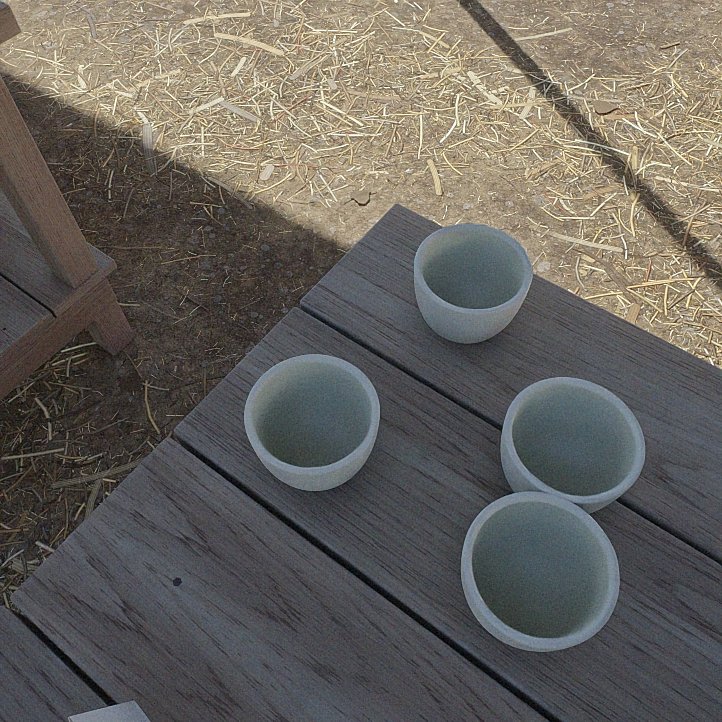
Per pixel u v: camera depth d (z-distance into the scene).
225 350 1.355
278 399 0.450
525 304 0.539
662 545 0.433
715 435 0.475
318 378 0.450
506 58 1.880
